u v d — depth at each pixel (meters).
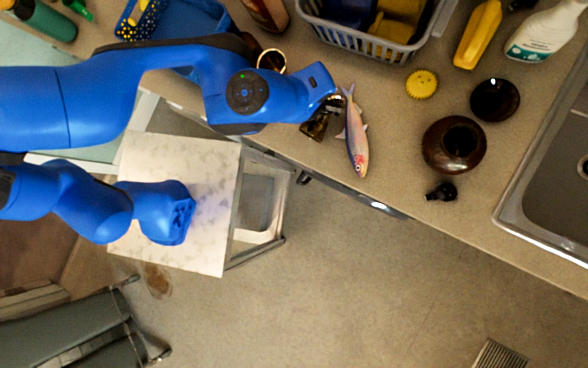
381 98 0.789
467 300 1.547
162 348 1.913
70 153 1.620
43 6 0.894
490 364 1.513
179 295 1.898
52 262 2.115
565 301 1.455
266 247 1.430
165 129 1.953
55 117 0.390
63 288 2.076
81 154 1.680
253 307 1.791
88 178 0.723
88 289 2.045
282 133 0.844
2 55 1.187
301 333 1.725
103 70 0.429
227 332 1.822
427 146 0.676
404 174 0.771
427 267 1.592
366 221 1.666
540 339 1.473
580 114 0.894
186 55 0.514
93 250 2.045
